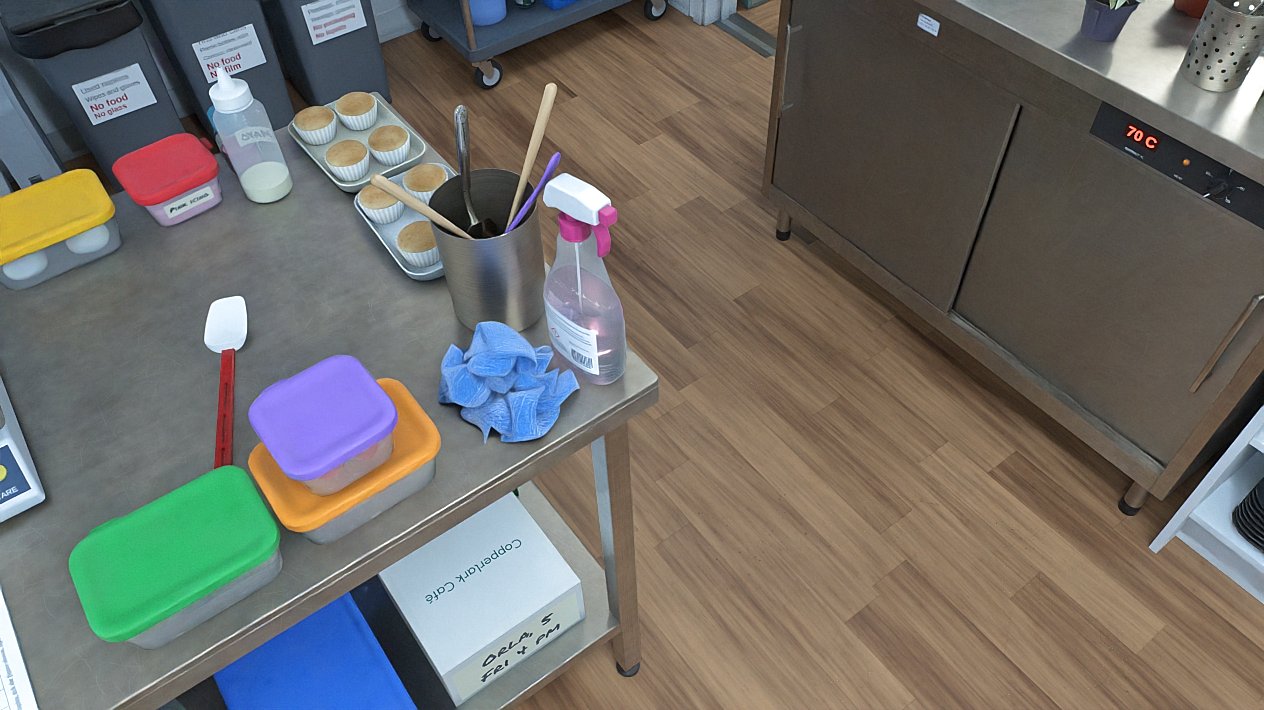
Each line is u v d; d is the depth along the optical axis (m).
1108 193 1.643
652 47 3.216
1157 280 1.645
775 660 1.794
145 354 1.143
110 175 2.608
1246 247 1.483
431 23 3.048
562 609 1.517
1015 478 2.050
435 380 1.107
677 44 3.225
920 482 2.049
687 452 2.113
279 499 0.921
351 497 0.921
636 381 1.100
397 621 1.597
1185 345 1.662
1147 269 1.651
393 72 3.148
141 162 1.291
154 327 1.173
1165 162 1.496
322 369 0.943
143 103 2.521
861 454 2.100
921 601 1.867
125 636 0.838
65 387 1.112
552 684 1.772
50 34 2.275
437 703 1.504
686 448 2.120
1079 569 1.905
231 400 1.085
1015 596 1.869
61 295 1.213
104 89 2.441
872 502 2.018
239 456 1.041
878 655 1.796
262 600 0.927
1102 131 1.562
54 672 0.883
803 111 2.182
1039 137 1.705
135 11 2.386
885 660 1.789
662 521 1.998
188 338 1.159
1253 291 1.509
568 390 1.062
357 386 0.931
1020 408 2.175
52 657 0.893
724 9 3.292
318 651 1.460
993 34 1.622
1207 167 1.443
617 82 3.082
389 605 1.617
